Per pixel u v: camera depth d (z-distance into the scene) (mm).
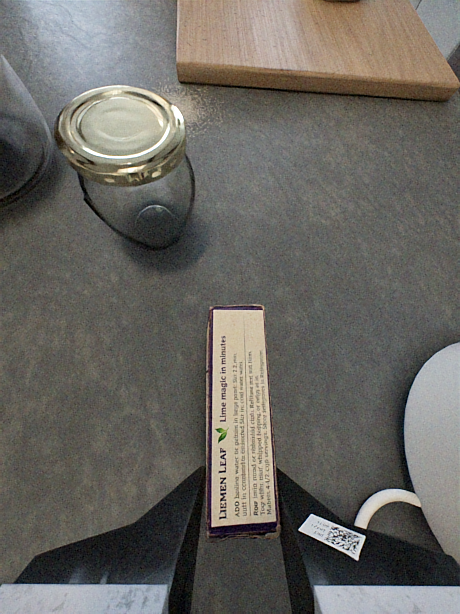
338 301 190
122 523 131
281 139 248
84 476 136
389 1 339
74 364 156
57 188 201
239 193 218
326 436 155
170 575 52
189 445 146
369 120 273
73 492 133
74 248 184
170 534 64
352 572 52
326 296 191
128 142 113
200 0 290
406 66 283
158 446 145
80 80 250
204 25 272
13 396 146
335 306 188
